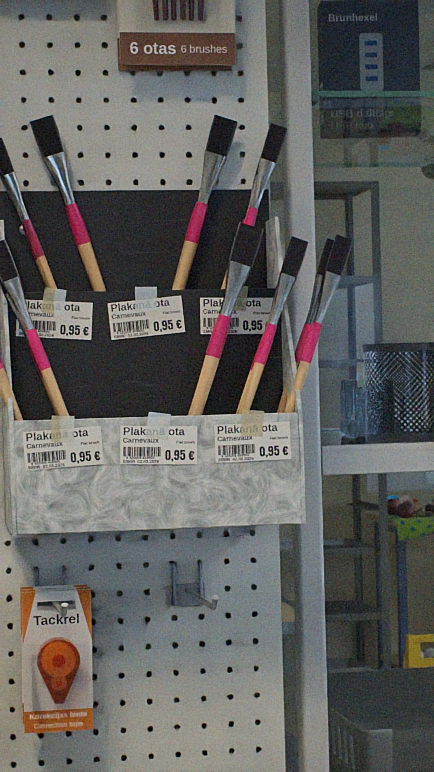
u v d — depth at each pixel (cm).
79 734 158.5
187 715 160.1
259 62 161.3
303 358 150.3
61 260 157.8
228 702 160.7
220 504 147.9
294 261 150.8
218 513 147.9
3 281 146.3
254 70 161.2
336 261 151.0
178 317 153.3
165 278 159.4
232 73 160.9
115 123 159.1
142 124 159.5
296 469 149.0
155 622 159.6
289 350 152.0
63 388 151.7
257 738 161.2
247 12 161.1
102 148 158.9
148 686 159.5
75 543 158.4
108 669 158.9
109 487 146.4
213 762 160.5
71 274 158.0
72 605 156.7
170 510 147.2
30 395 151.3
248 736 161.1
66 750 158.3
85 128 158.6
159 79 159.8
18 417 146.2
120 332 152.5
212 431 147.8
